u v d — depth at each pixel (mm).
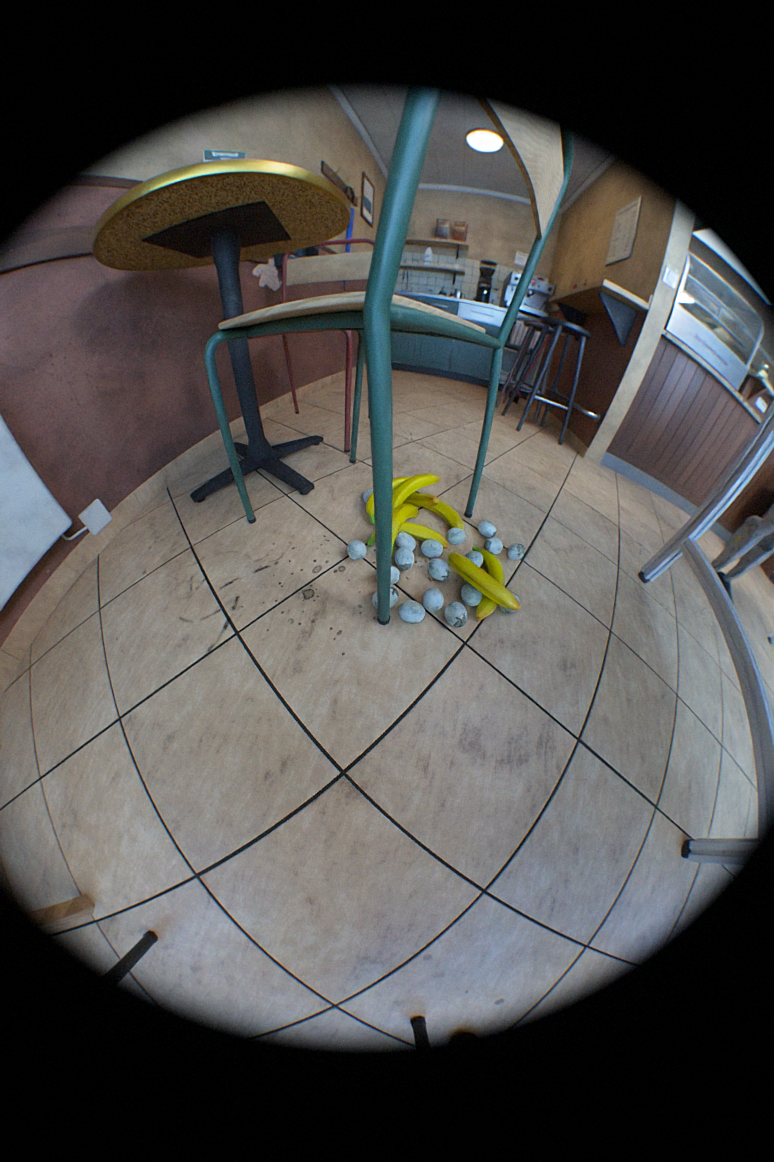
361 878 186
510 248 1115
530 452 1021
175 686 343
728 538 789
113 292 238
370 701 358
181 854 172
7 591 226
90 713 274
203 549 545
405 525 556
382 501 252
